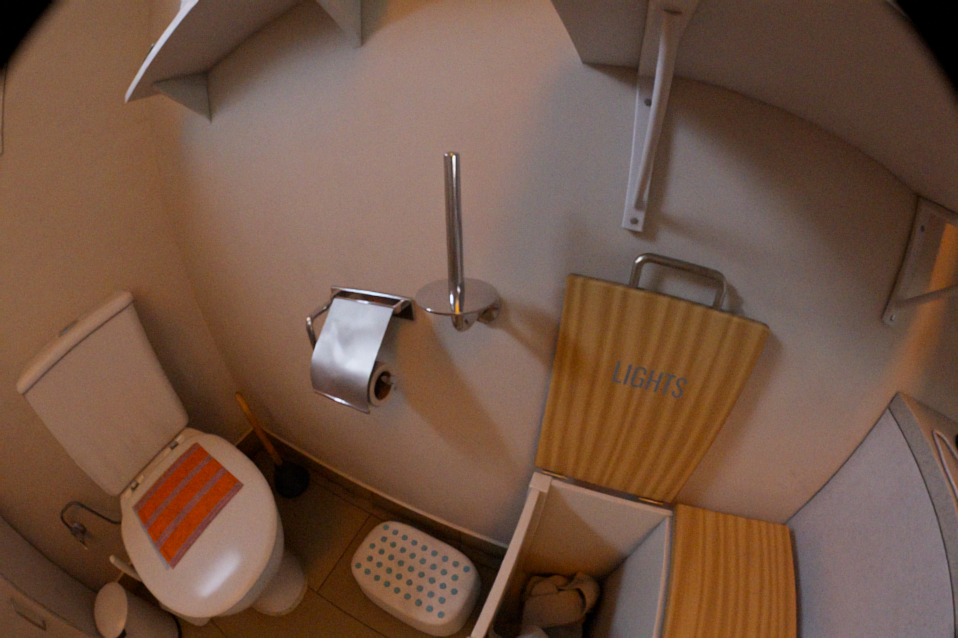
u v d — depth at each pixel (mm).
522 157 275
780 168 171
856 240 154
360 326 430
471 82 244
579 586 536
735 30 66
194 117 374
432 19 208
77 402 365
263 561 418
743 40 71
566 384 376
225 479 525
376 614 697
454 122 276
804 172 158
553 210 296
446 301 300
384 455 745
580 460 432
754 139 170
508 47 210
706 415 316
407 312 440
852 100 53
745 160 186
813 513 303
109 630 285
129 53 232
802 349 244
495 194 309
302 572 758
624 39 127
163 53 165
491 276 368
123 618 336
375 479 862
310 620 659
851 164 121
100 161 337
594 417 384
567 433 415
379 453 750
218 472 535
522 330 394
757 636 216
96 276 443
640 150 220
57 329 356
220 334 811
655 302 282
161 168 503
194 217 548
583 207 282
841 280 184
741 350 263
